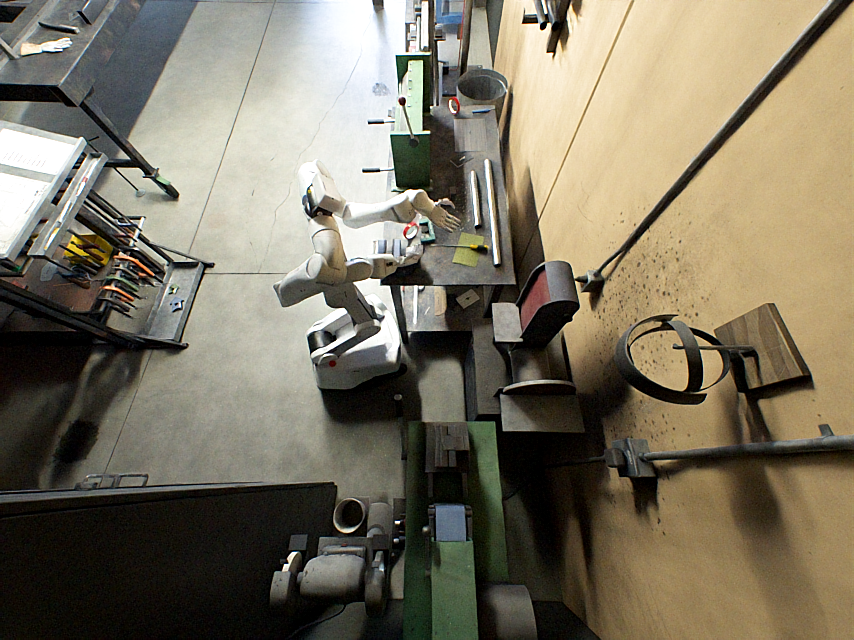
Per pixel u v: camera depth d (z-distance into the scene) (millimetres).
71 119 3600
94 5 2533
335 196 1110
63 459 2213
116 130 2621
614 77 1326
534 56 2343
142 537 712
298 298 1235
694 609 948
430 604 1208
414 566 1254
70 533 577
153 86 3834
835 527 624
